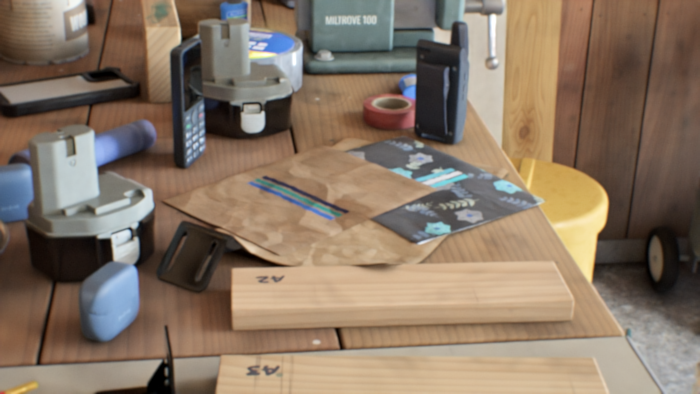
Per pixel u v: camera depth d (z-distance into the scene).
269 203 1.067
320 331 0.871
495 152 1.203
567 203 2.375
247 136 1.216
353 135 1.238
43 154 0.894
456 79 1.184
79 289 0.921
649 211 2.949
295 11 1.459
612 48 2.751
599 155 2.865
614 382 0.817
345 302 0.873
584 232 2.328
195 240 0.939
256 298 0.876
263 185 1.106
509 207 1.075
